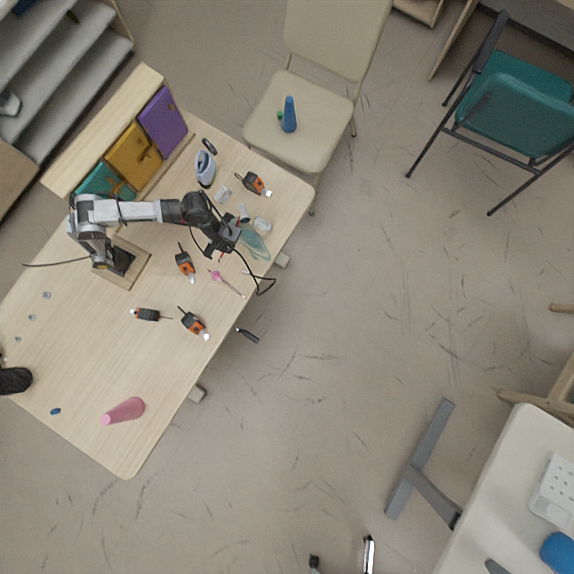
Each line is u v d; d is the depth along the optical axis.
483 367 1.877
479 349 1.893
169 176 1.281
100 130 1.025
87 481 1.788
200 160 1.292
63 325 1.189
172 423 1.835
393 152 2.096
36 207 2.047
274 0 2.283
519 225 2.013
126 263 1.185
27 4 1.643
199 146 1.301
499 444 1.070
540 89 1.650
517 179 2.061
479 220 2.019
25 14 1.659
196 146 1.301
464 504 1.761
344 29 1.425
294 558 1.723
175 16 2.266
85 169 1.004
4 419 1.843
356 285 1.958
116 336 1.181
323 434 1.822
